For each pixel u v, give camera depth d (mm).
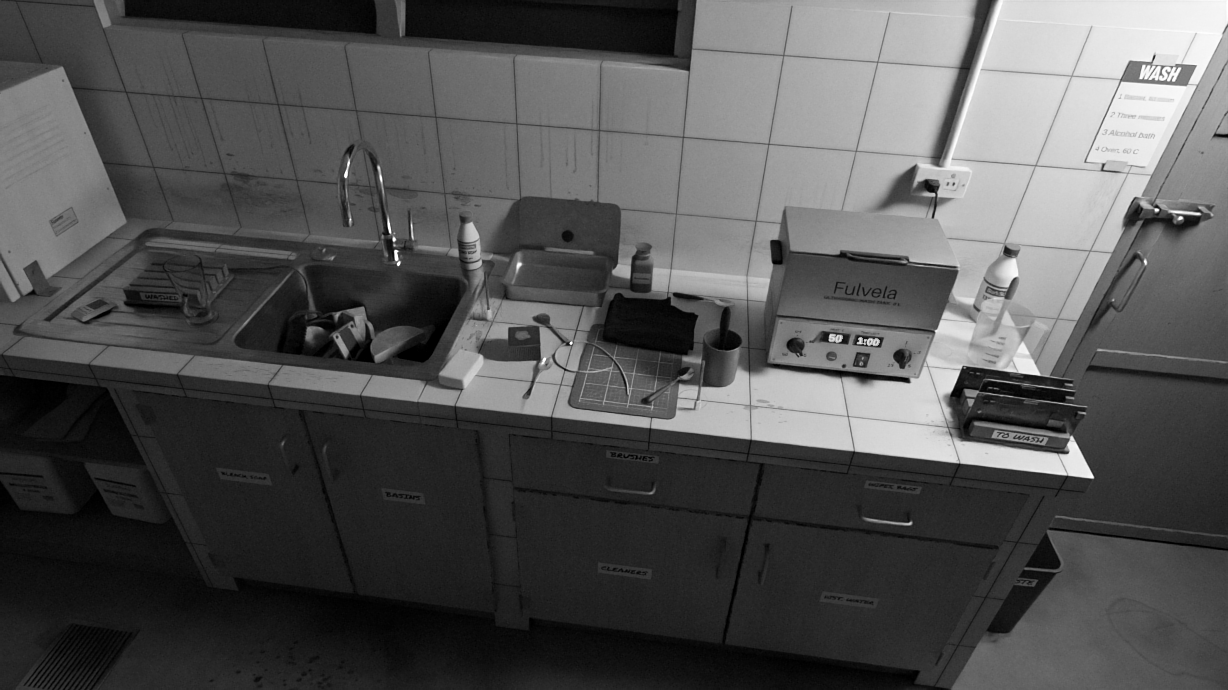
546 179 1852
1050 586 2204
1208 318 1869
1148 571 2259
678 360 1644
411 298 1941
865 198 1775
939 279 1452
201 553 2007
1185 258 1782
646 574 1774
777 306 1541
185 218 2064
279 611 2054
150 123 1899
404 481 1682
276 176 1946
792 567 1690
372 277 1920
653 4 1614
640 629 1918
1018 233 1778
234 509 1830
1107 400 2058
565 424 1498
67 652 1935
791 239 1490
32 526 2150
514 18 1687
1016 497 1471
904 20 1532
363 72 1746
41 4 1747
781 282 1518
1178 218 1653
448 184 1895
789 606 1779
